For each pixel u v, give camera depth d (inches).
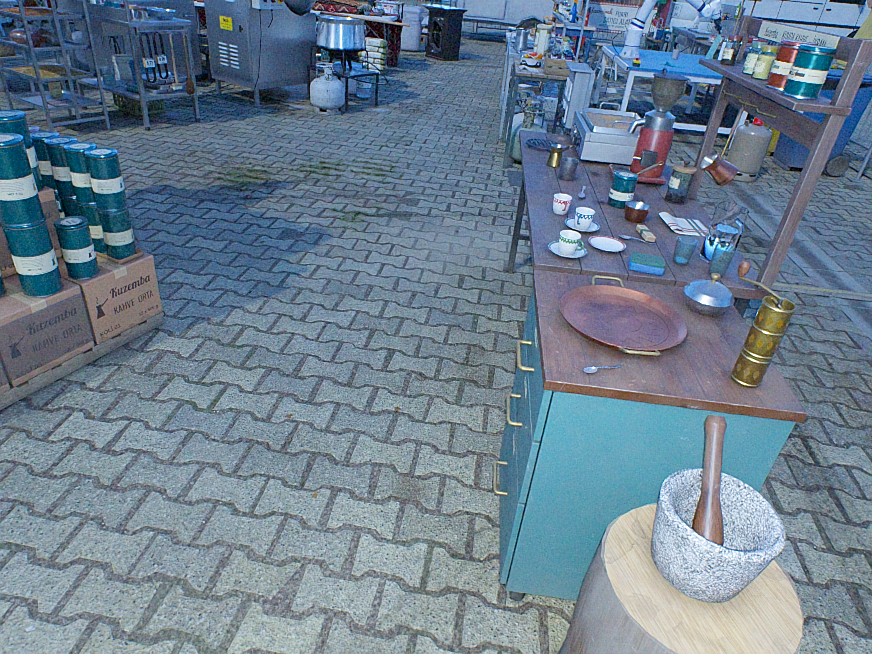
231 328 105.87
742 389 49.09
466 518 73.99
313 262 130.66
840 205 198.12
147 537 67.96
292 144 206.83
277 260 130.28
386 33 359.49
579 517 56.33
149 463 77.44
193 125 217.20
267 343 102.81
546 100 232.39
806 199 60.22
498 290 126.48
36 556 64.90
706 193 197.74
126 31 209.83
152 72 217.11
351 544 69.48
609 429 50.49
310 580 65.05
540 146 110.95
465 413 91.16
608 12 565.30
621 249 70.86
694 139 264.47
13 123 82.24
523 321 116.45
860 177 231.19
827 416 98.08
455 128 243.21
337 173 184.02
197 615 60.67
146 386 90.50
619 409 49.29
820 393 103.52
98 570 64.03
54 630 58.22
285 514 72.42
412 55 417.69
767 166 233.99
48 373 87.69
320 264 130.24
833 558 73.38
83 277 88.99
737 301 67.97
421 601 63.96
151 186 161.74
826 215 187.84
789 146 228.90
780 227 62.60
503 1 496.98
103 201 89.37
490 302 121.84
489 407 92.98
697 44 341.62
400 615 62.41
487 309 119.18
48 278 83.34
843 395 103.57
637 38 254.61
